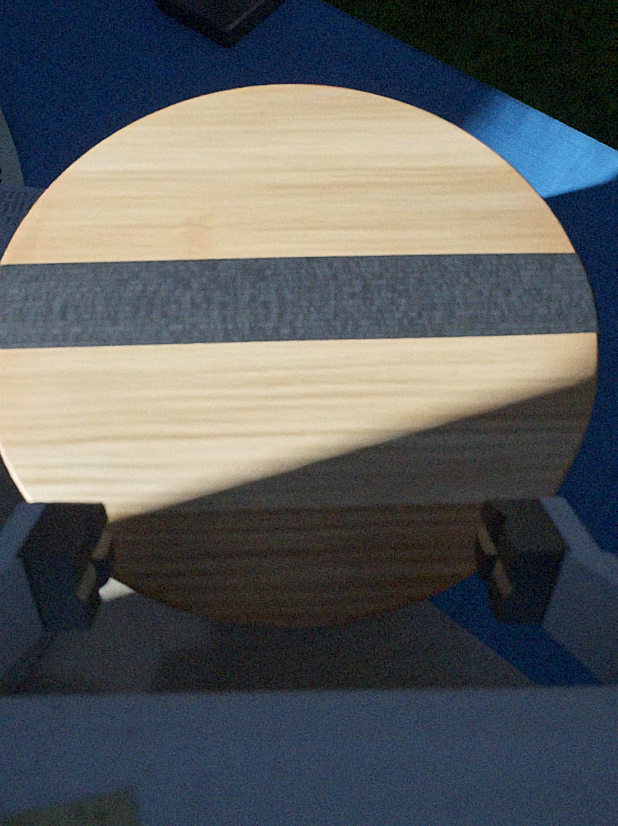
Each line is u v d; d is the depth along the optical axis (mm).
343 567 140
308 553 141
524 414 155
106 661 218
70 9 355
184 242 175
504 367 160
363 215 179
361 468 149
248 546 141
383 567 140
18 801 52
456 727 59
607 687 65
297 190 182
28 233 175
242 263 171
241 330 163
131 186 182
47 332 162
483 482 148
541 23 1370
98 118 321
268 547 141
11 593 92
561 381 158
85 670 217
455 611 225
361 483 147
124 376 158
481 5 1408
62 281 168
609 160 308
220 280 169
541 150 311
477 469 149
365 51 340
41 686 215
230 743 57
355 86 329
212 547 141
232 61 337
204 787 54
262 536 142
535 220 179
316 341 162
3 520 238
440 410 155
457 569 140
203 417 154
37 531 98
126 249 173
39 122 320
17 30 348
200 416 154
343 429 153
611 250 287
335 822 51
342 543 142
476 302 167
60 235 175
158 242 175
